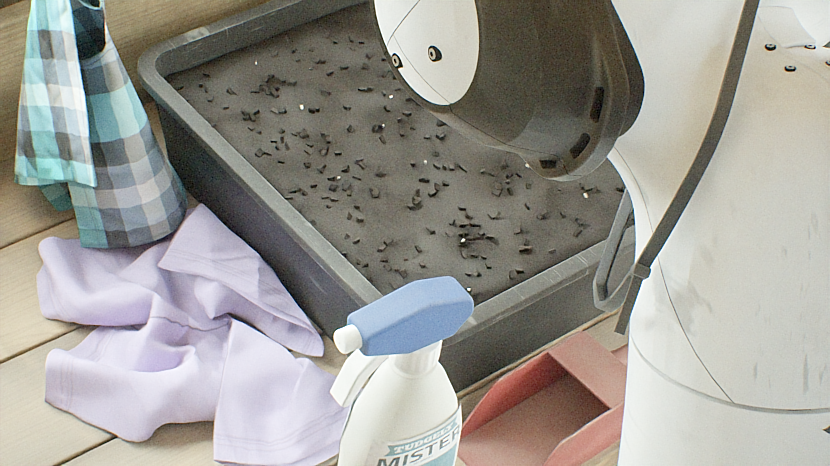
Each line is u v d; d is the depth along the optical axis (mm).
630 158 599
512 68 564
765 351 576
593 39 560
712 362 587
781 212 558
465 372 1313
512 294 1259
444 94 590
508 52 562
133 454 1257
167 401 1254
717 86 576
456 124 600
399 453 1159
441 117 603
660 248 580
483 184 1377
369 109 1432
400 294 1095
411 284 1100
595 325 1406
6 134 1453
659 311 601
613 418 1283
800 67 574
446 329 1117
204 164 1404
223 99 1420
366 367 1101
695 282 582
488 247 1326
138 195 1356
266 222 1353
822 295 566
